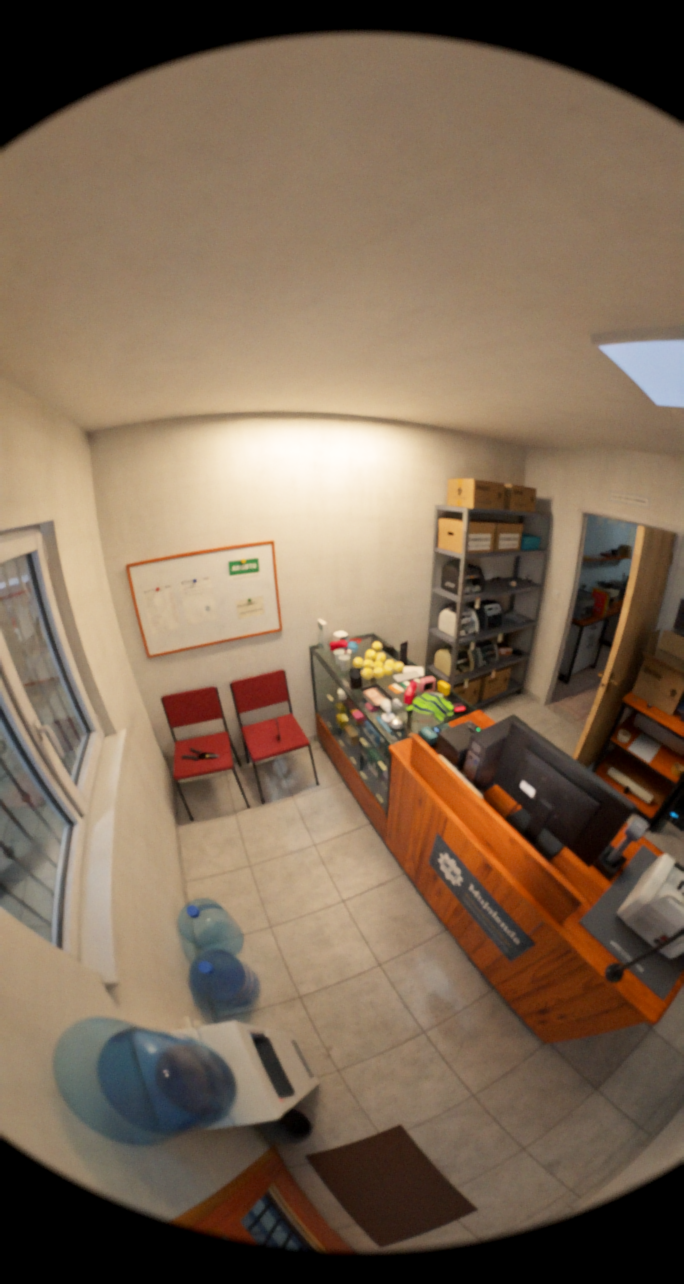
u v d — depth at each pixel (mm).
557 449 2462
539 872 778
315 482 2095
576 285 370
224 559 2017
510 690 3407
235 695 2321
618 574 4621
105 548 1638
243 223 262
